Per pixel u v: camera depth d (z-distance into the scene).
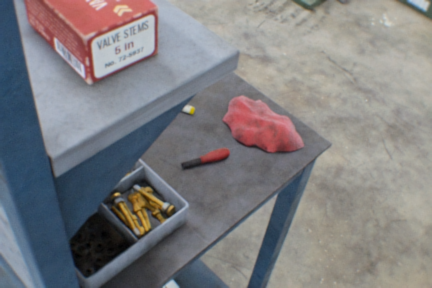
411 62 2.727
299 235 1.930
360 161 2.211
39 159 0.442
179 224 0.897
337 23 2.901
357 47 2.766
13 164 0.421
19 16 0.588
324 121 2.354
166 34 0.590
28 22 0.578
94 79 0.519
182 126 1.070
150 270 0.846
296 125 1.104
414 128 2.383
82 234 0.861
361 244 1.928
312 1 2.947
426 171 2.209
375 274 1.846
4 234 0.692
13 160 0.418
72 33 0.491
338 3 3.046
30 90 0.387
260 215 1.975
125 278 0.831
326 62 2.649
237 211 0.941
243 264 1.827
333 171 2.158
